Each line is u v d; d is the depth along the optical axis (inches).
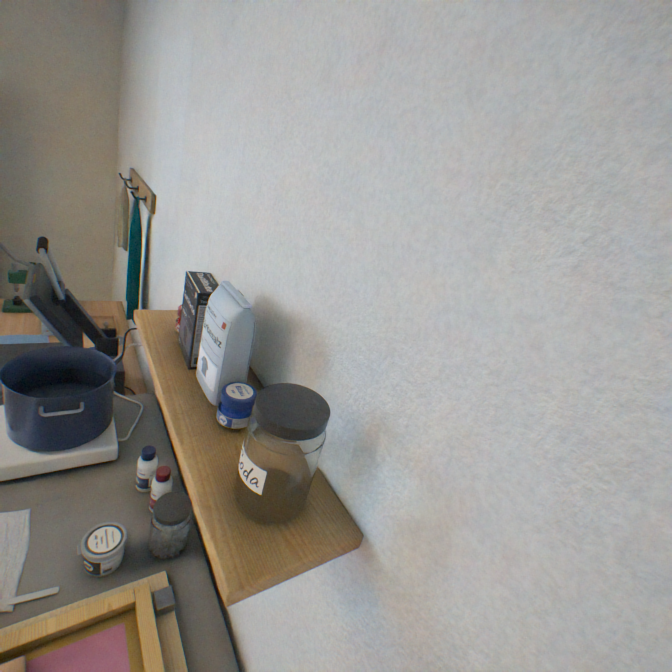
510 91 11.31
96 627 27.86
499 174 11.64
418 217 14.32
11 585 29.50
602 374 9.49
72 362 43.70
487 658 12.20
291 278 22.33
